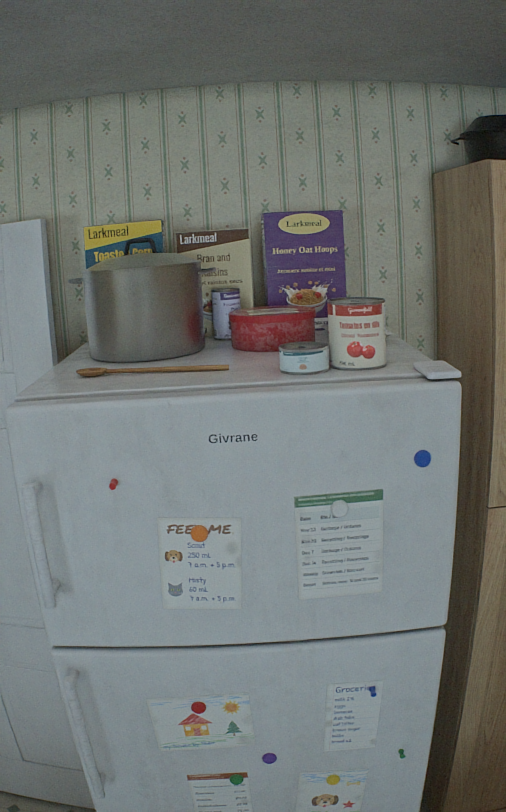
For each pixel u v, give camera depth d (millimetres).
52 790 2077
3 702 1990
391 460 1092
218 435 1078
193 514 1111
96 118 1682
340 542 1126
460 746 1670
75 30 1079
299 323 1395
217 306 1560
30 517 1045
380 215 1758
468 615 1620
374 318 1150
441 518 1120
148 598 1150
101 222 1753
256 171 1726
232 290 1548
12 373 1675
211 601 1151
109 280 1328
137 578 1140
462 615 1673
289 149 1712
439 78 1604
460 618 1690
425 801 2039
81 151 1704
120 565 1133
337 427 1077
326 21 1136
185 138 1701
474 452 1571
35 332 1638
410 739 1247
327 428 1077
